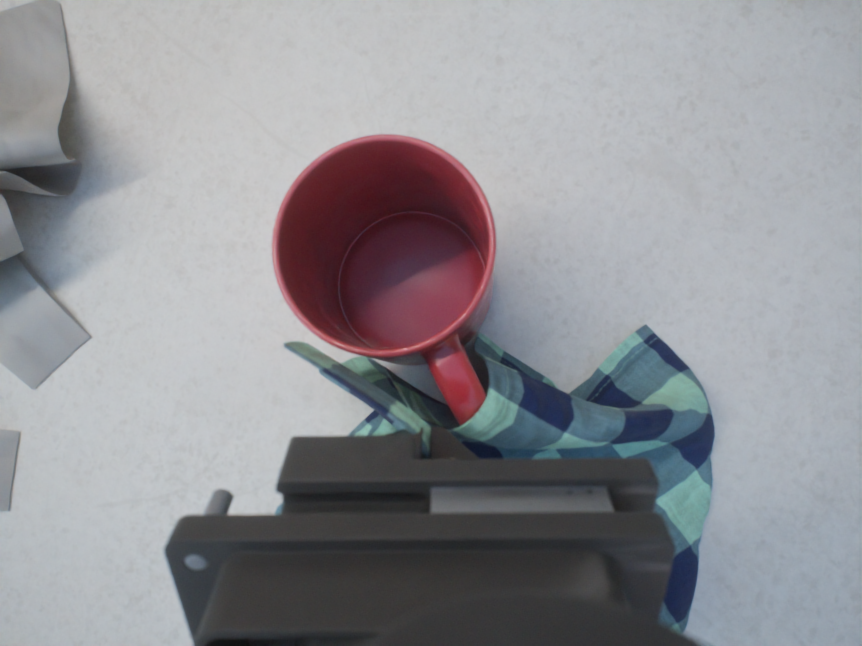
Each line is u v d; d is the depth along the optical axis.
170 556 0.134
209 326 0.330
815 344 0.307
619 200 0.321
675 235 0.317
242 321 0.329
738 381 0.308
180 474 0.324
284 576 0.128
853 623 0.294
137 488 0.325
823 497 0.300
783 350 0.308
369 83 0.337
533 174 0.325
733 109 0.321
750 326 0.310
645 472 0.147
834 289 0.309
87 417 0.330
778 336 0.309
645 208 0.319
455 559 0.131
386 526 0.134
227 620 0.120
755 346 0.309
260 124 0.339
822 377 0.305
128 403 0.330
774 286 0.311
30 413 0.333
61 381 0.333
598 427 0.256
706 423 0.288
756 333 0.309
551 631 0.062
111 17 0.352
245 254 0.333
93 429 0.330
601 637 0.063
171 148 0.341
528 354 0.317
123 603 0.320
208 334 0.330
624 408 0.278
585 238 0.320
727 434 0.306
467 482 0.146
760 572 0.299
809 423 0.304
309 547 0.132
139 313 0.334
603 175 0.323
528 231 0.323
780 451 0.303
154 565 0.320
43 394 0.333
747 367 0.308
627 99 0.325
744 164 0.318
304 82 0.339
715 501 0.303
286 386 0.324
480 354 0.271
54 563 0.324
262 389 0.325
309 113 0.338
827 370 0.305
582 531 0.132
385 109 0.335
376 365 0.295
